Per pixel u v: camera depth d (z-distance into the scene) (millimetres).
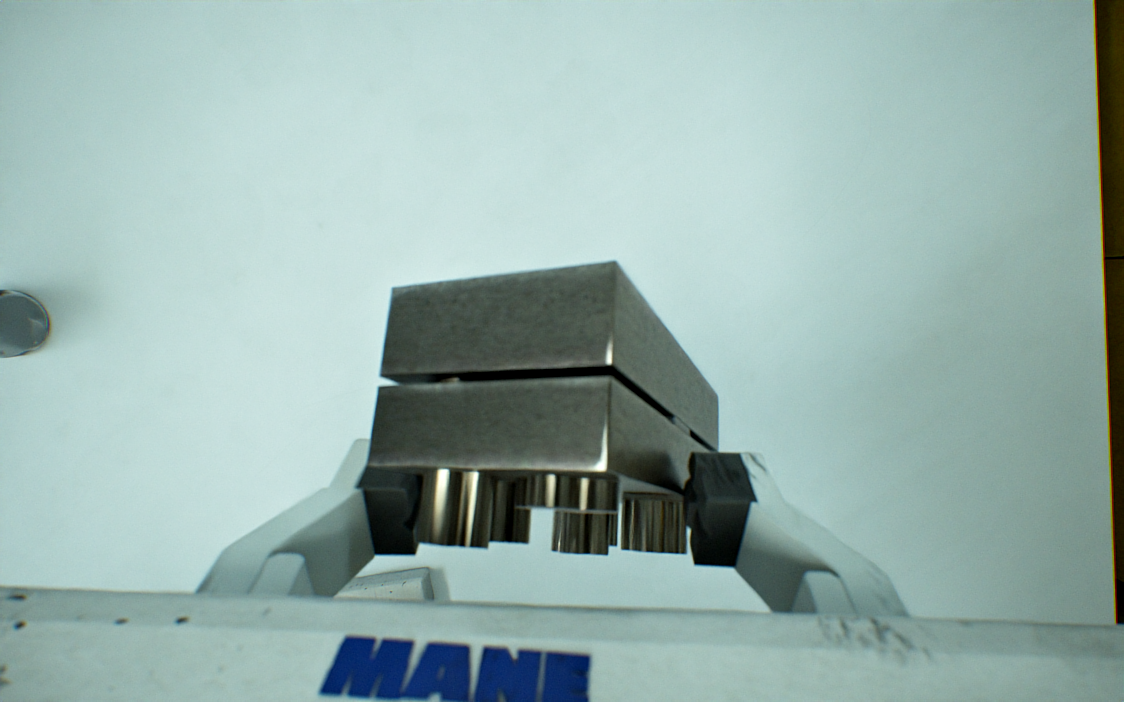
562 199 359
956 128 355
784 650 76
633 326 104
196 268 363
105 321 367
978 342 371
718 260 364
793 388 374
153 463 378
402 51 348
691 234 362
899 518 385
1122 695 73
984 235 362
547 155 355
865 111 353
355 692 70
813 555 101
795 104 352
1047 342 371
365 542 118
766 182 358
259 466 378
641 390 108
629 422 100
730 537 118
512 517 122
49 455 377
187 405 373
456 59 348
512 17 346
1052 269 365
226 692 70
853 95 352
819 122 354
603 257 363
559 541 161
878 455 379
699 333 369
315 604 81
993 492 383
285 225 360
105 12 344
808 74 350
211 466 378
